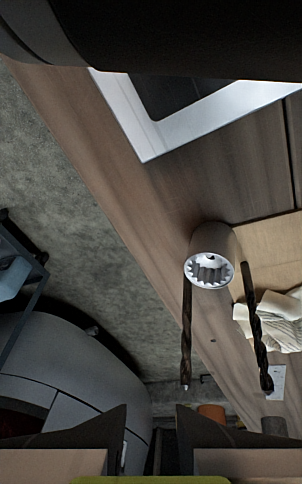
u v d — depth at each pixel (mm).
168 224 255
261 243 254
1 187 1331
